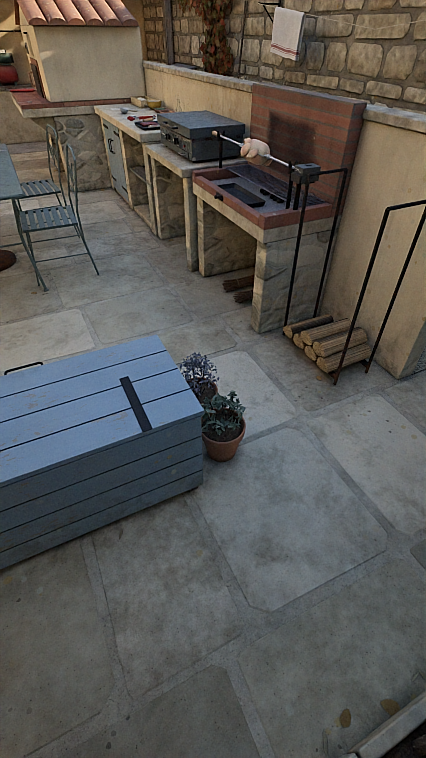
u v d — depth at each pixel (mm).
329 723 1142
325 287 2600
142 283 3092
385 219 1562
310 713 1159
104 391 1433
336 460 1842
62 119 4272
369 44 3193
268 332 2606
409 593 1407
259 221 2099
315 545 1535
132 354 1596
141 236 3786
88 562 1484
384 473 1786
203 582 1430
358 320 2407
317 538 1556
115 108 4142
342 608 1369
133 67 4265
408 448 1894
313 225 2219
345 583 1434
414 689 1202
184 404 1386
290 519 1615
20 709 1161
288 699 1182
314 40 3701
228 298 2930
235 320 2710
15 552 1385
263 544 1536
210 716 1152
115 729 1129
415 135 1723
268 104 2434
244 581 1433
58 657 1257
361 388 2207
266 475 1773
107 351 1609
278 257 2251
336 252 2403
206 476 1767
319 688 1203
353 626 1328
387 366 2300
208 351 2449
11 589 1408
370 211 2073
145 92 4459
